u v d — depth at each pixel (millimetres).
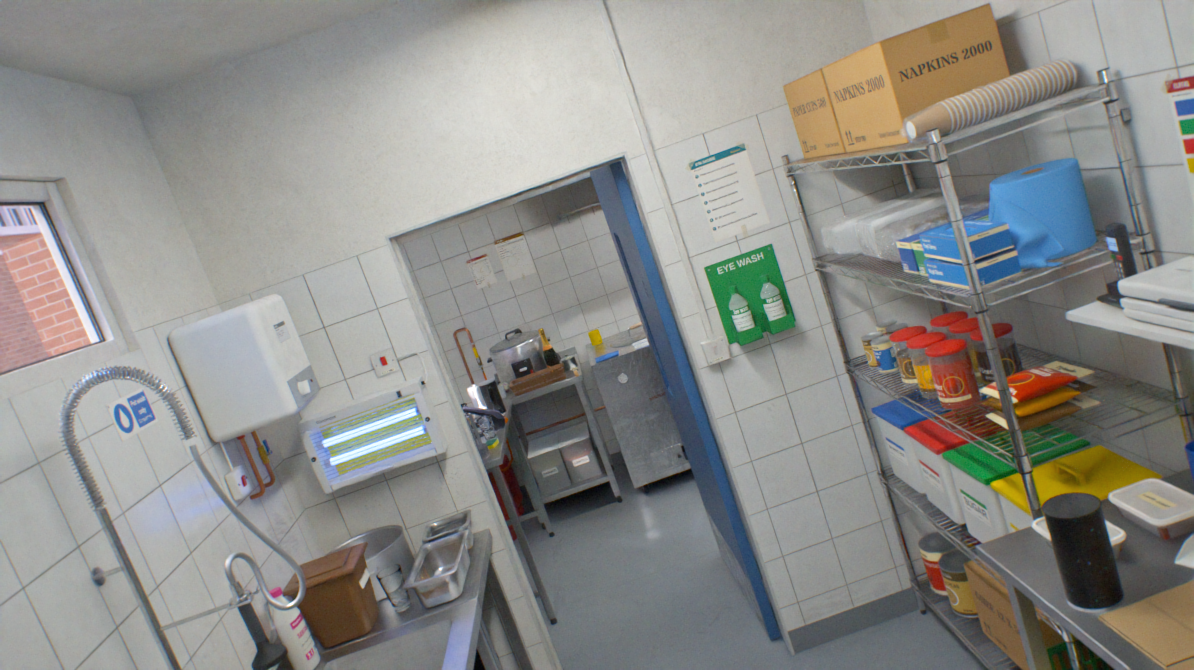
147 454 2224
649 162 2994
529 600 3228
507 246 5870
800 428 3181
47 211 2256
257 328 2533
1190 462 1858
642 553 4629
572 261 5912
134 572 1862
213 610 1882
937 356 2340
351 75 2906
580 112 2969
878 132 2270
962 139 2626
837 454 3205
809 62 2990
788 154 3031
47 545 1746
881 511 3248
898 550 3276
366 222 2980
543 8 2911
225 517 2513
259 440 2932
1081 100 1984
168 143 2903
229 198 2941
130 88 2777
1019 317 2662
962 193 2746
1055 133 2156
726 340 3116
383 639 2546
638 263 3324
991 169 2520
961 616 3185
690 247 3059
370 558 2810
